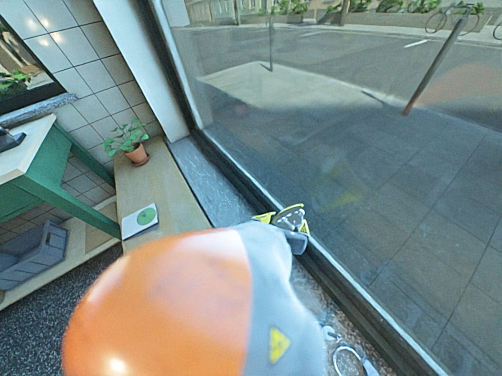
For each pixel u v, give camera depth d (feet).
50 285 3.576
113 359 0.186
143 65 2.676
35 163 2.000
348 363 1.344
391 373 1.262
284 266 0.516
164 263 0.283
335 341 1.455
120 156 3.860
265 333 0.265
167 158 3.562
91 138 3.473
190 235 0.400
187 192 2.864
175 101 3.379
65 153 2.740
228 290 0.278
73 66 2.626
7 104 2.686
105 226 2.864
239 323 0.252
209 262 0.311
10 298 2.838
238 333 0.244
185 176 3.119
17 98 2.720
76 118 3.099
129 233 2.397
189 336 0.217
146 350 0.196
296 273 1.890
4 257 3.102
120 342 0.194
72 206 2.304
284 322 0.299
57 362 2.646
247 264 0.345
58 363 2.636
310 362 0.279
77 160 3.563
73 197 2.356
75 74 2.701
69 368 0.197
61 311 3.200
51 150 2.424
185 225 2.452
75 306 3.250
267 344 0.258
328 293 1.665
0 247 3.051
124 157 3.808
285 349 0.271
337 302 1.577
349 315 1.483
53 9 2.117
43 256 2.955
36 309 3.250
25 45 2.413
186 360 0.204
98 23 2.473
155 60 2.727
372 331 1.318
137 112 3.708
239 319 0.256
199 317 0.234
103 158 3.882
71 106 2.939
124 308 0.215
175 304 0.234
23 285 2.989
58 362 2.646
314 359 0.285
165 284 0.251
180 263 0.291
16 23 2.001
